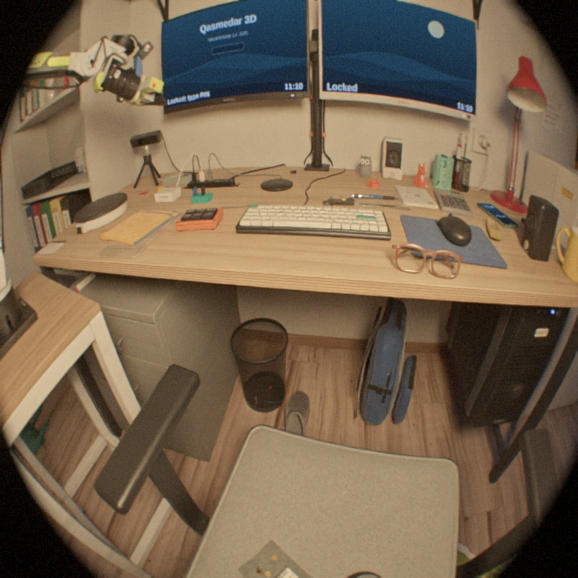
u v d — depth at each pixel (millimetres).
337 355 1394
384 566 329
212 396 1001
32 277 534
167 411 353
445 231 566
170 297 711
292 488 462
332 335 1410
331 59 769
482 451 890
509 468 789
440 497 415
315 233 578
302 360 1376
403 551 347
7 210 928
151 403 360
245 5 712
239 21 740
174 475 381
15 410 254
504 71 748
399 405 995
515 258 518
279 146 1066
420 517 393
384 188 855
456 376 1224
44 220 1027
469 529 655
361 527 398
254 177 959
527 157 872
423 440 992
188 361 818
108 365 484
